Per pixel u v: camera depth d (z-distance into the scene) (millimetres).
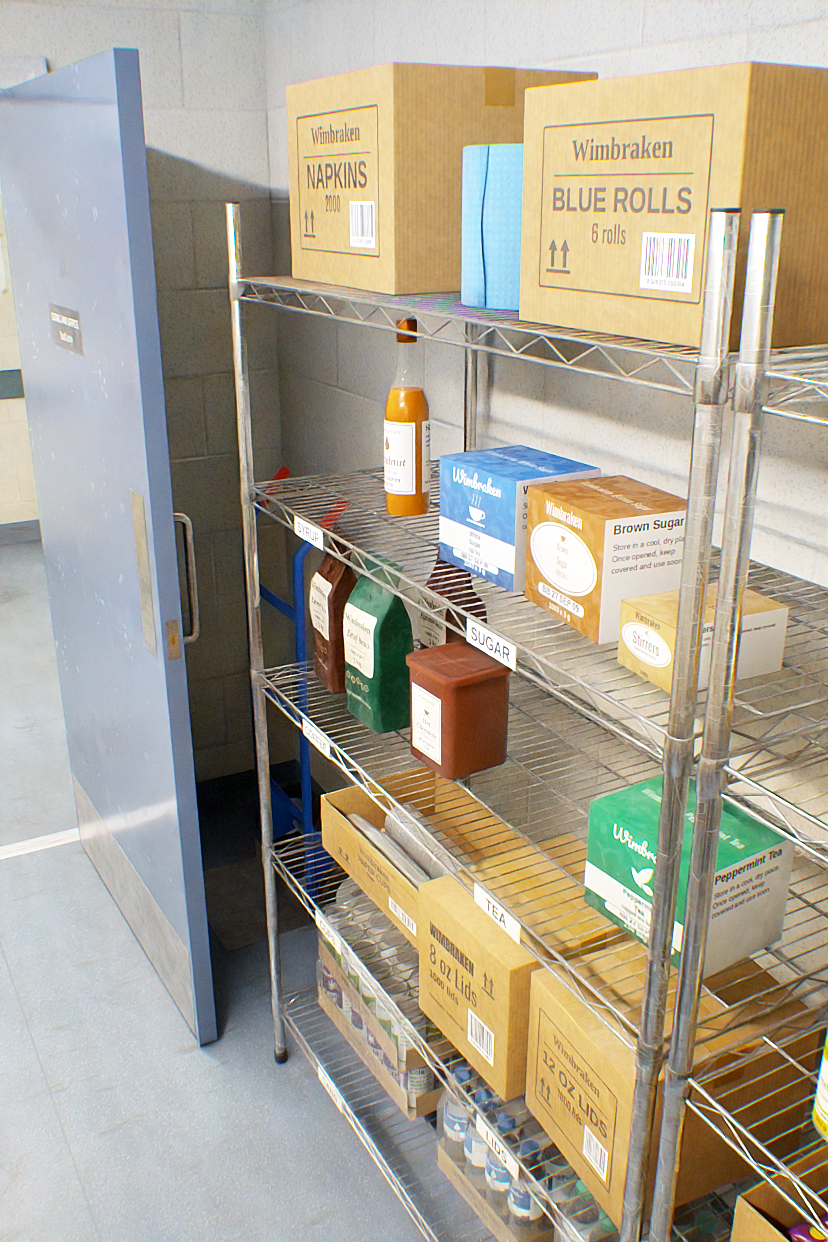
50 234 2376
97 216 2064
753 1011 1494
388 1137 2103
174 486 3158
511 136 1582
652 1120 1261
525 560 1487
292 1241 2084
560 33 1856
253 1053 2552
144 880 2721
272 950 2416
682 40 1620
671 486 1817
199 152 2904
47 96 2210
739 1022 1299
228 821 3503
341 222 1700
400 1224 2119
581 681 1226
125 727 2595
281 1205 2161
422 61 2245
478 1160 1922
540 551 1419
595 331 1159
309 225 1812
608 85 1073
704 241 1006
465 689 1736
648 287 1079
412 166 1532
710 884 1097
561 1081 1540
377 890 2119
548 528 1392
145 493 2117
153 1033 2613
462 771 1786
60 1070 2500
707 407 971
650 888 1357
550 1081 1572
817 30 1412
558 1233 1866
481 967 1650
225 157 2939
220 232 2995
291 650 3495
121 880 2946
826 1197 1371
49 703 4318
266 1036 2604
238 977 2803
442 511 1605
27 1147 2292
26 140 2412
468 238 1391
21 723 4155
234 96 2900
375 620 1879
